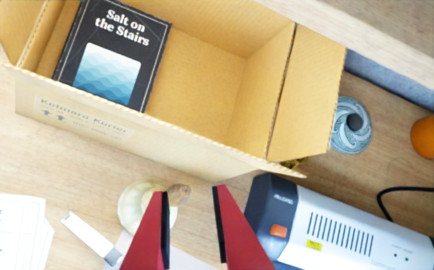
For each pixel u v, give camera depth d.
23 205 0.601
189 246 0.670
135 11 0.690
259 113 0.631
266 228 0.640
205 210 0.690
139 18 0.689
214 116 0.723
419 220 0.829
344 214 0.694
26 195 0.607
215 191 0.183
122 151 0.665
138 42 0.681
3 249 0.583
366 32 0.251
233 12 0.653
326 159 0.786
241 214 0.166
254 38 0.701
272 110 0.595
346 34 0.257
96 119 0.558
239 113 0.705
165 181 0.678
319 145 0.495
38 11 0.504
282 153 0.548
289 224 0.653
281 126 0.571
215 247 0.684
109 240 0.633
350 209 0.710
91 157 0.647
